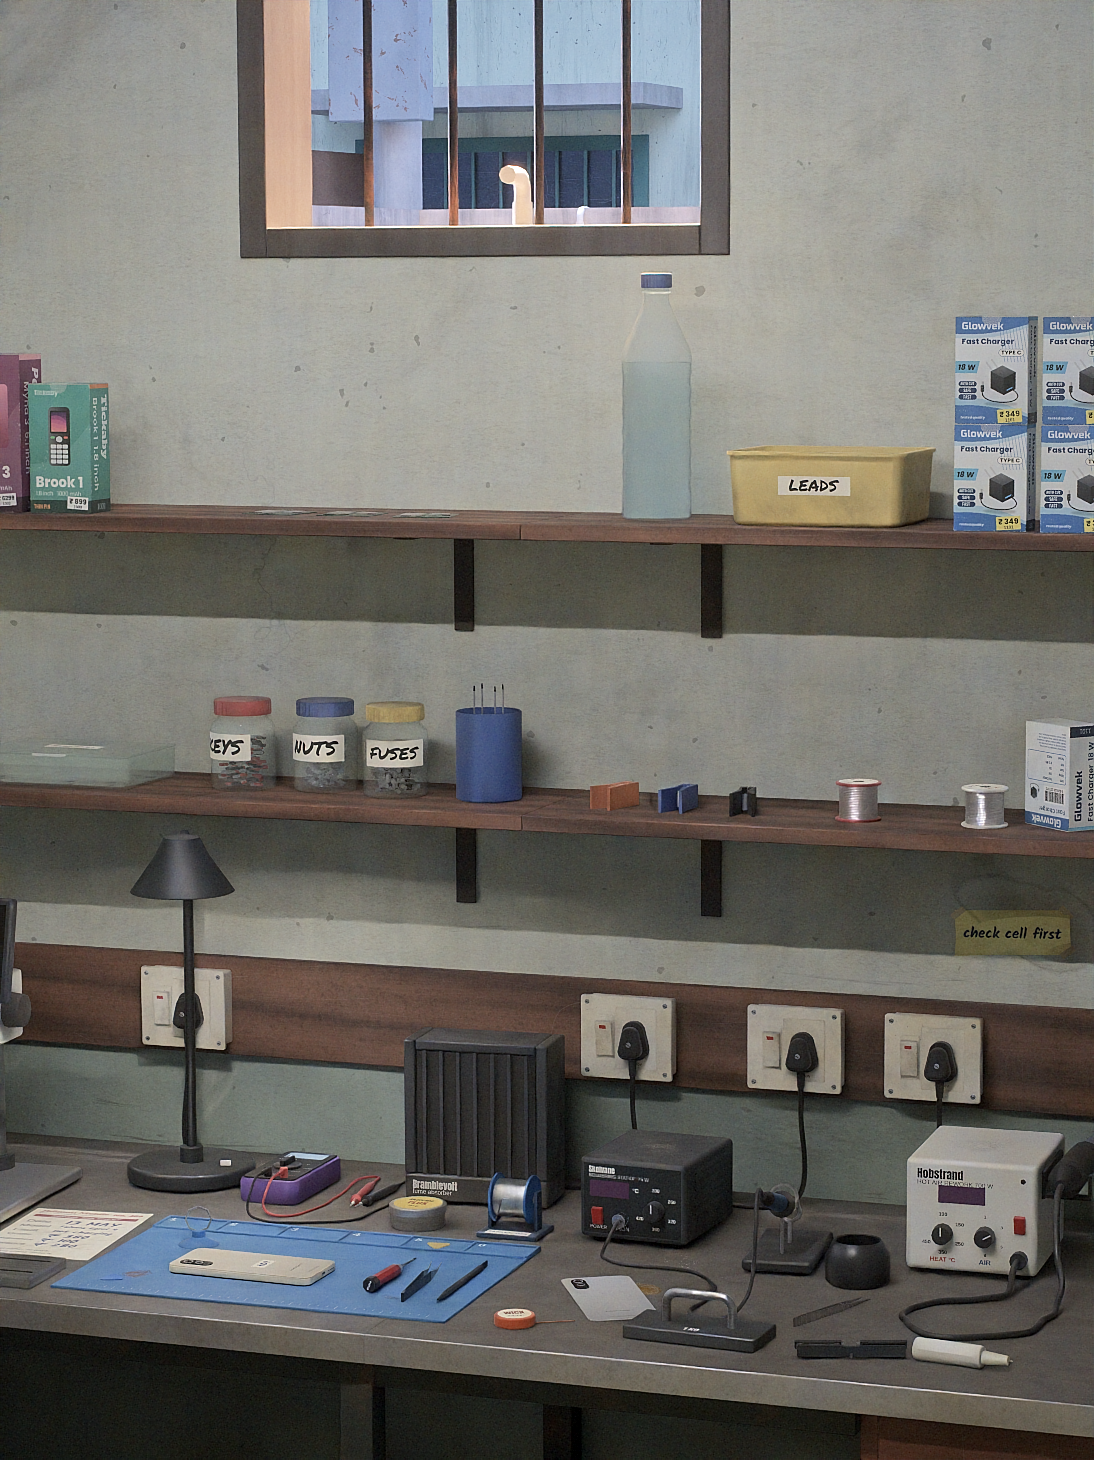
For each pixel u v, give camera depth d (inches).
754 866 167.51
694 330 165.53
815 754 165.93
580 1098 171.68
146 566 176.01
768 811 162.39
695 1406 143.59
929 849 155.59
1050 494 153.00
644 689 168.30
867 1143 167.22
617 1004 168.66
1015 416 153.25
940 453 162.40
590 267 166.83
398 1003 173.63
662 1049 168.17
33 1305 151.73
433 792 168.85
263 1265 155.27
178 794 168.56
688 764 168.00
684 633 167.34
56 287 175.90
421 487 170.82
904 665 164.06
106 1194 169.46
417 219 376.24
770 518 157.96
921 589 163.40
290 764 174.68
